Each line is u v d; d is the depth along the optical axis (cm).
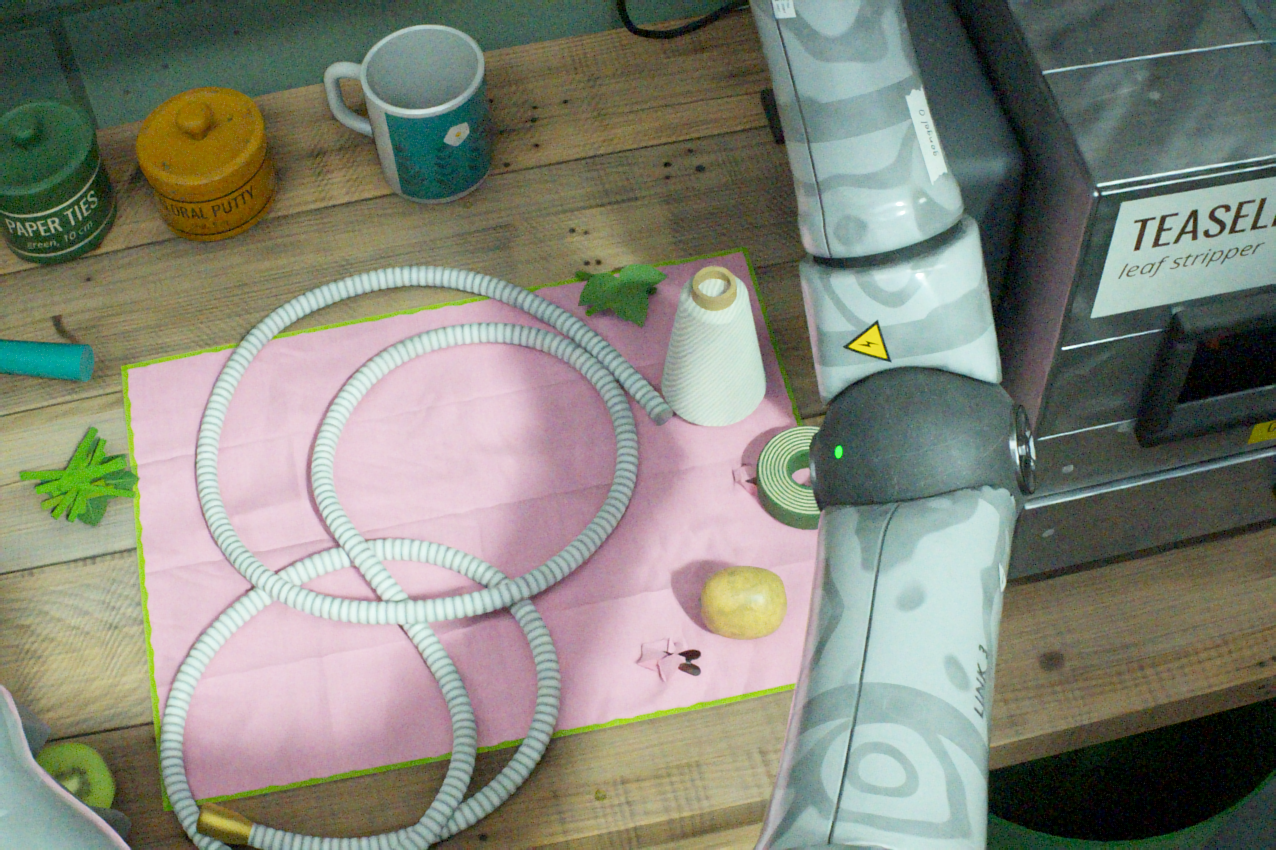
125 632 108.9
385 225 125.2
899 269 74.1
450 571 110.4
